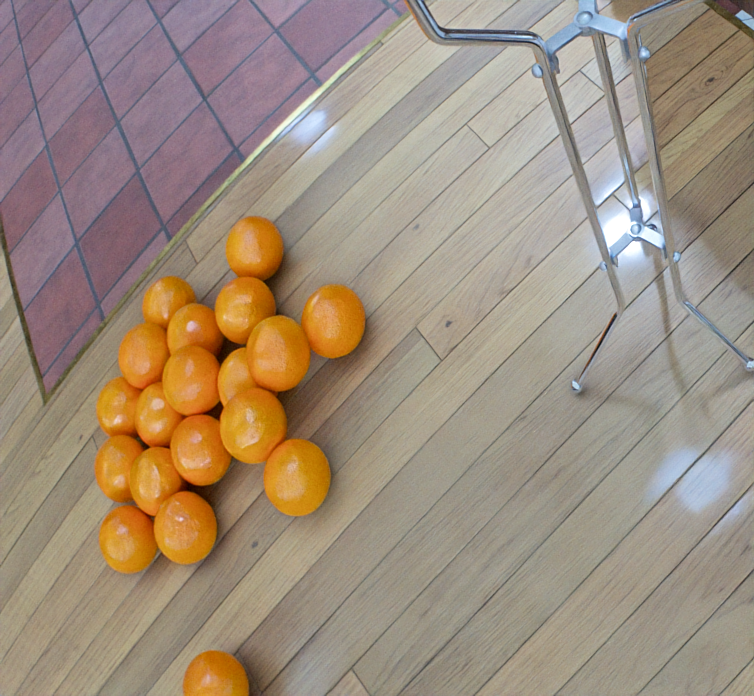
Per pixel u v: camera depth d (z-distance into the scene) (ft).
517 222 2.909
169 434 2.575
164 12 3.631
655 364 2.688
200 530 2.434
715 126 2.979
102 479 2.462
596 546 2.508
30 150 3.438
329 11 3.417
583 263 2.830
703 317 2.465
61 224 3.202
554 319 2.768
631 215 2.163
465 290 2.833
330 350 2.635
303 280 2.915
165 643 2.483
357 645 2.450
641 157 2.956
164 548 2.369
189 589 2.545
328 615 2.488
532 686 2.379
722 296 2.749
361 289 2.876
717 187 2.890
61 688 2.437
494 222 2.918
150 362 2.579
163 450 2.535
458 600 2.480
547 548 2.517
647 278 2.791
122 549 2.375
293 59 3.334
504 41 1.283
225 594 2.532
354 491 2.622
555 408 2.664
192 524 2.409
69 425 2.813
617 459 2.593
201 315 2.670
